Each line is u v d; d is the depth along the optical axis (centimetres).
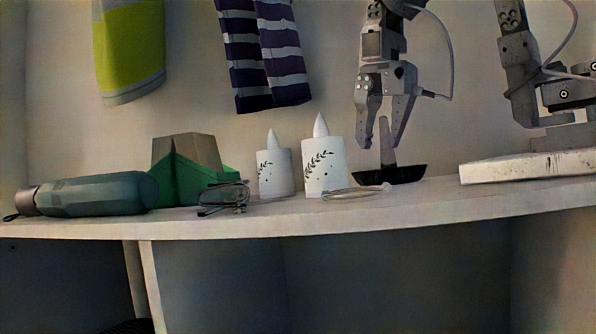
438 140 48.8
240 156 58.0
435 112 48.9
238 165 58.2
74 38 71.7
